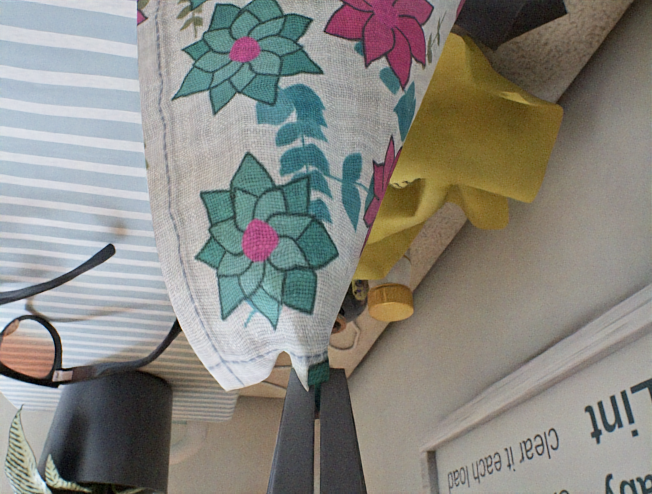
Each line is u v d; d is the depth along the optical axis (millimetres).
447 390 597
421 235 583
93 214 360
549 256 436
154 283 442
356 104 126
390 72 136
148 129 133
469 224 586
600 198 383
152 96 136
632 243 348
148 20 148
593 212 389
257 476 1022
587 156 402
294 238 103
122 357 587
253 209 108
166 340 475
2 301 368
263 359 110
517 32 368
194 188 119
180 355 579
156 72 138
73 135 297
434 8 154
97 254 382
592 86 404
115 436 569
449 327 609
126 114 283
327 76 125
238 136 117
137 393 603
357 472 67
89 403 585
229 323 110
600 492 339
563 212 423
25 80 265
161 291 454
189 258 117
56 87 268
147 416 599
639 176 348
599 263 377
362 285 544
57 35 243
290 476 66
